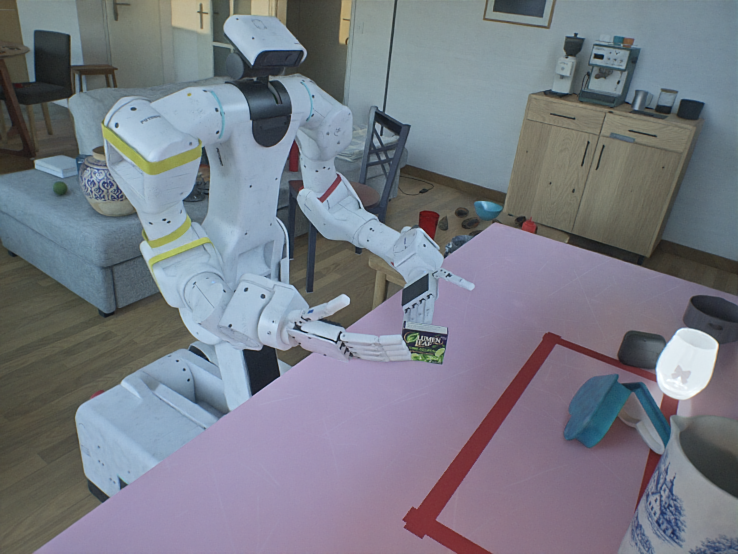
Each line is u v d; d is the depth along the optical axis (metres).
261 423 0.898
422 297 1.158
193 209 2.582
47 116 4.779
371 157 3.648
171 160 0.907
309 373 1.024
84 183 2.295
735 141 3.371
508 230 1.756
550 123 3.576
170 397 1.503
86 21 5.234
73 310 2.498
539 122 3.616
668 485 0.624
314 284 2.929
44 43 4.480
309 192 1.429
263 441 0.863
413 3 4.294
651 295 1.446
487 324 1.238
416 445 0.888
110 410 1.442
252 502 0.761
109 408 1.448
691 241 3.697
